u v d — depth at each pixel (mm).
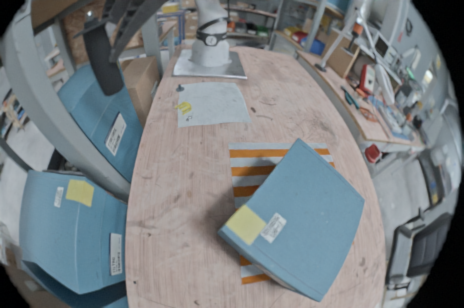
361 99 523
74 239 128
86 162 187
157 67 549
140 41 468
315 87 592
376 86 649
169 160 328
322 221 176
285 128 412
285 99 493
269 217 179
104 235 208
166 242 236
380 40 332
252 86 513
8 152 128
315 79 668
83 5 217
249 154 353
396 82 540
